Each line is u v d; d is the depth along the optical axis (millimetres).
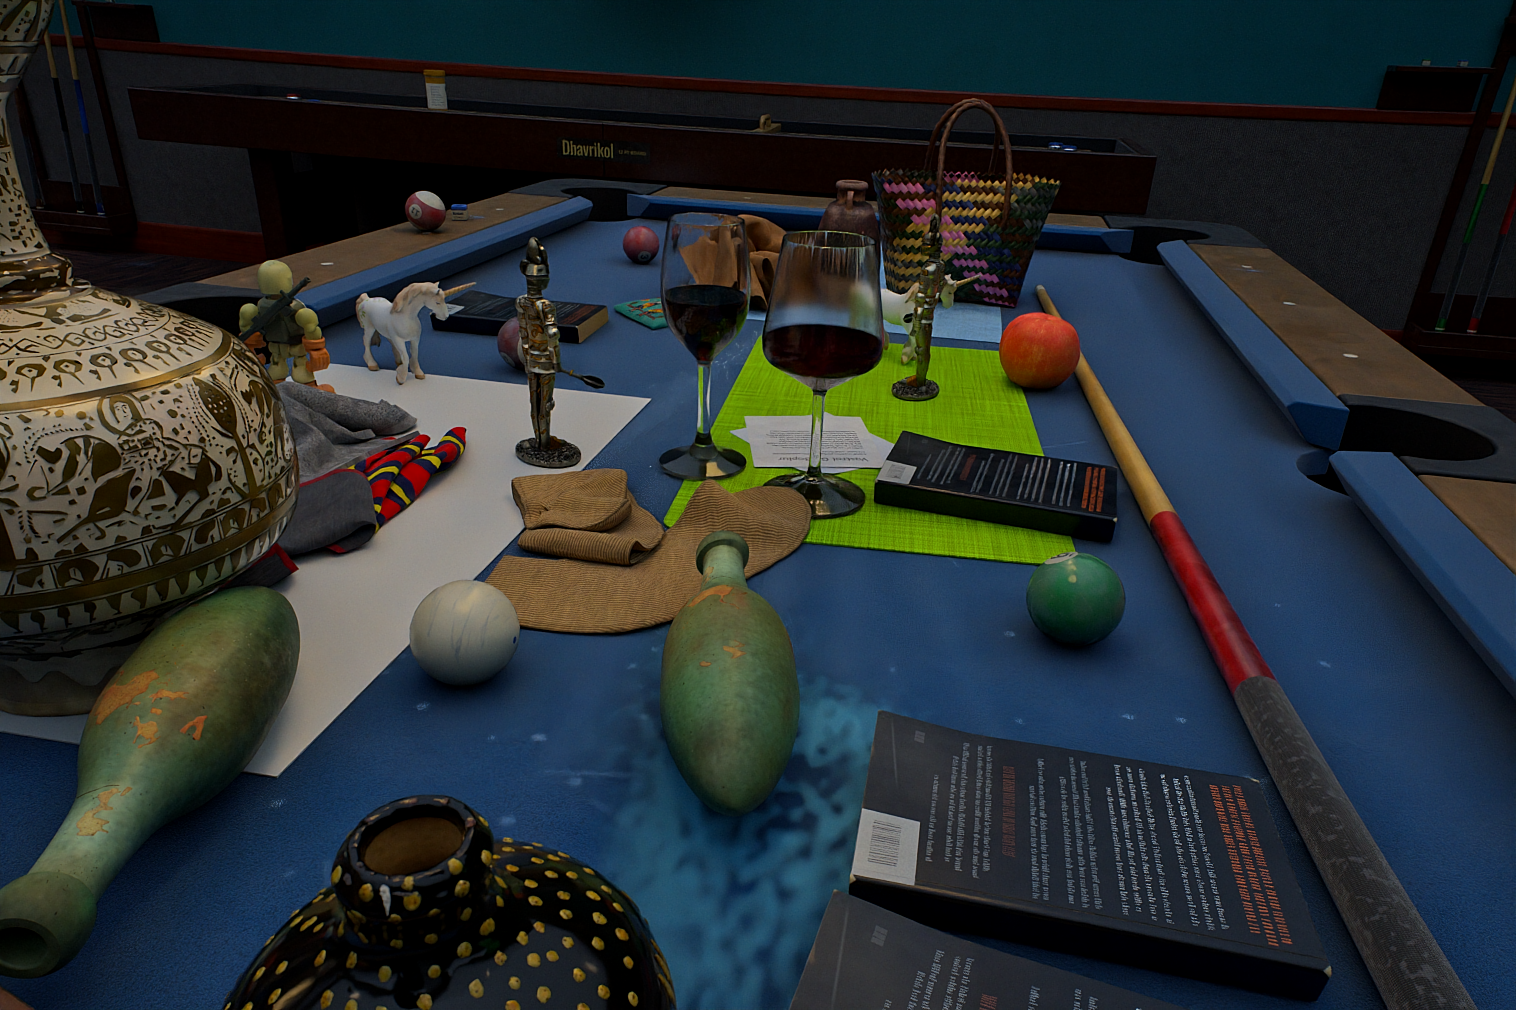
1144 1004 361
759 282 1334
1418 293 3892
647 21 4059
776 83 4049
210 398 479
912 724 497
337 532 670
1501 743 546
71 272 485
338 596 628
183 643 455
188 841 442
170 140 3834
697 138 3441
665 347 1164
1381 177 3775
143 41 4512
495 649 529
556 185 2003
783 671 474
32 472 425
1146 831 439
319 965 257
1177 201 3939
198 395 475
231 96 3717
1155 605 664
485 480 797
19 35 431
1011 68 3867
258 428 506
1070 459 896
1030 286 1547
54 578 438
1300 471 940
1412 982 374
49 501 429
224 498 482
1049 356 1030
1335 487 963
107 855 379
